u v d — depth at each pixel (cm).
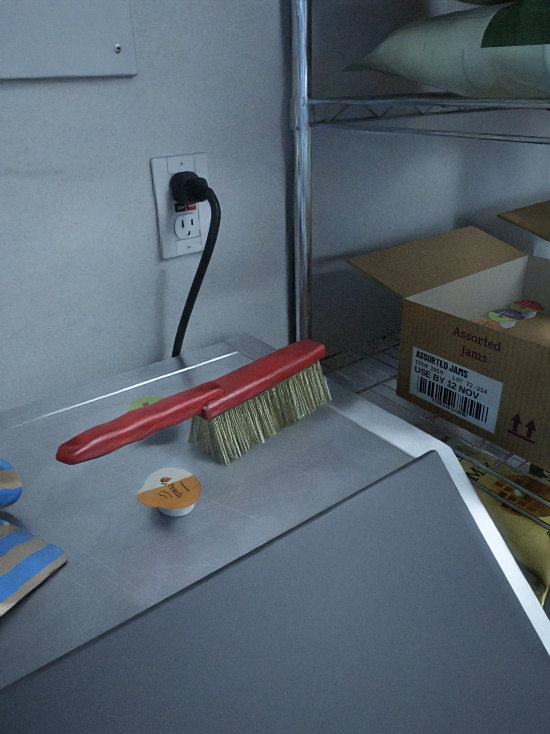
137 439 42.6
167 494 43.3
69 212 58.8
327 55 70.8
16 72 50.6
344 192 80.6
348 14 70.5
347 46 72.2
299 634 37.8
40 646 33.4
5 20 48.7
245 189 70.6
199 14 59.5
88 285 62.8
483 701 41.1
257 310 78.6
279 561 39.3
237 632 36.2
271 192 73.1
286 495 45.1
